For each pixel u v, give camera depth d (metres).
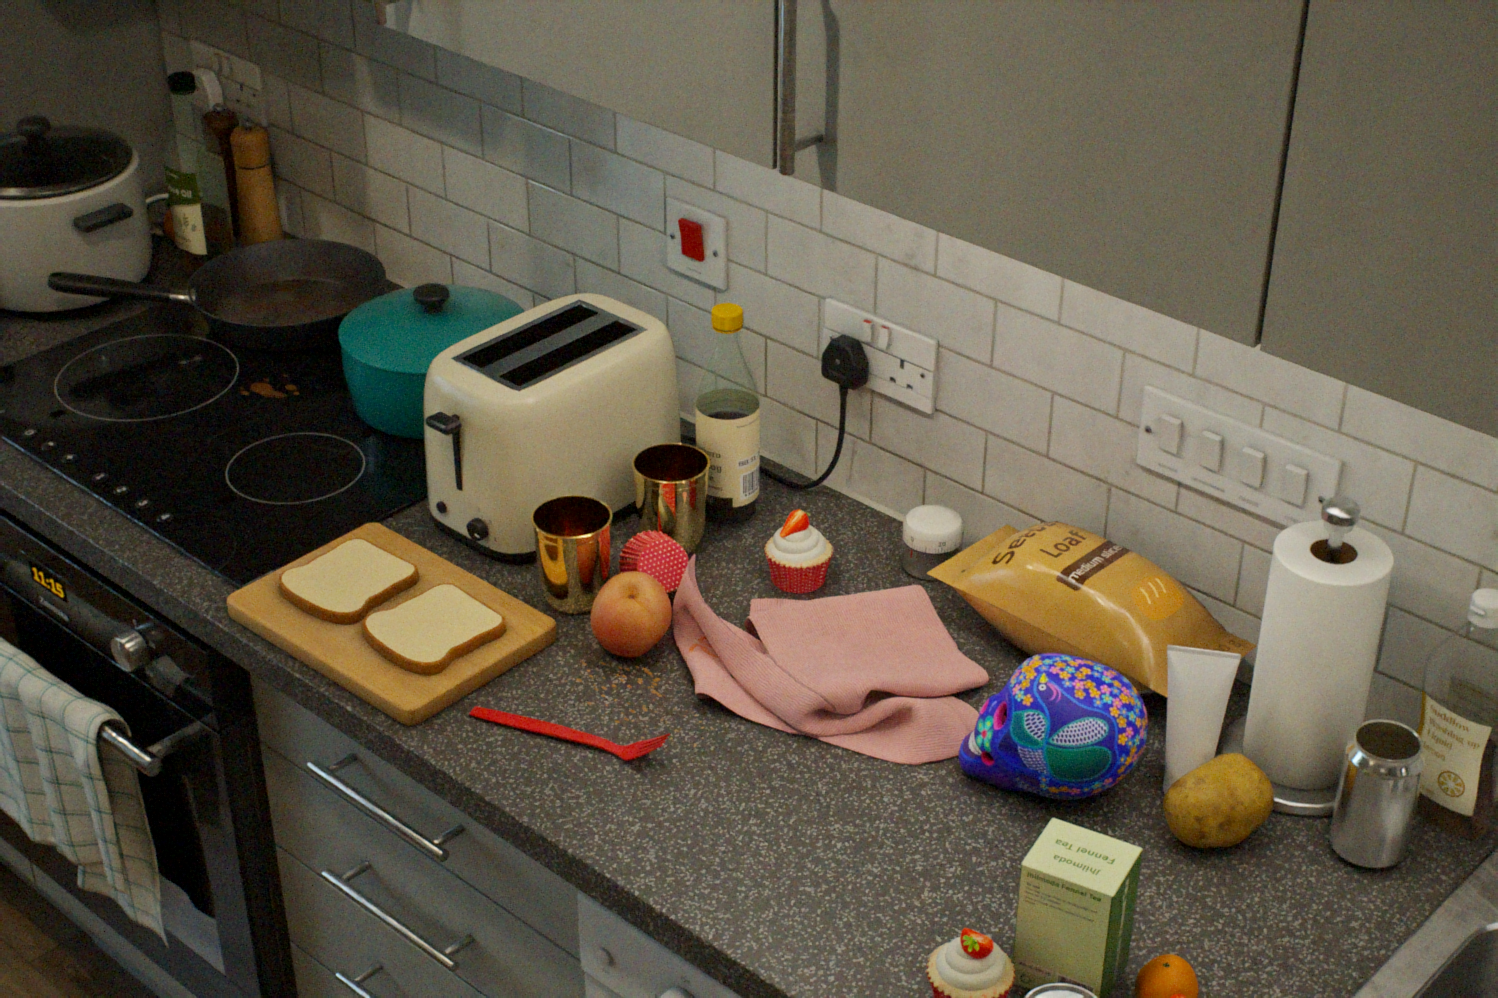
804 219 2.283
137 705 2.398
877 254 2.232
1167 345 2.026
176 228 2.815
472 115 2.591
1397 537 1.938
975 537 2.301
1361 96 1.421
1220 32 1.473
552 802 1.966
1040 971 1.755
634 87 1.890
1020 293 2.122
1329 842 1.927
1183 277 1.575
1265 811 1.900
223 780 2.324
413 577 2.209
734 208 2.349
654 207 2.436
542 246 2.601
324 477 2.418
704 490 2.267
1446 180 1.404
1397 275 1.456
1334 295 1.495
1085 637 2.057
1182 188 1.545
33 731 2.422
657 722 2.064
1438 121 1.391
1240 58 1.470
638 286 2.510
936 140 1.682
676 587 2.207
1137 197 1.574
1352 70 1.417
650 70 1.868
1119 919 1.721
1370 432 1.913
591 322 2.336
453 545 2.316
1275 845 1.923
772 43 1.758
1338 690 1.908
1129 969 1.793
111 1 2.908
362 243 2.856
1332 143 1.449
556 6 1.917
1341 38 1.414
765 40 1.762
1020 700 1.922
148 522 2.339
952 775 2.001
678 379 2.529
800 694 2.041
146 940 2.660
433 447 2.281
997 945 1.741
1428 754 1.919
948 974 1.720
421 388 2.436
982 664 2.144
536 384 2.223
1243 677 2.124
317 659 2.114
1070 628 2.067
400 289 2.587
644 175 2.426
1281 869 1.896
